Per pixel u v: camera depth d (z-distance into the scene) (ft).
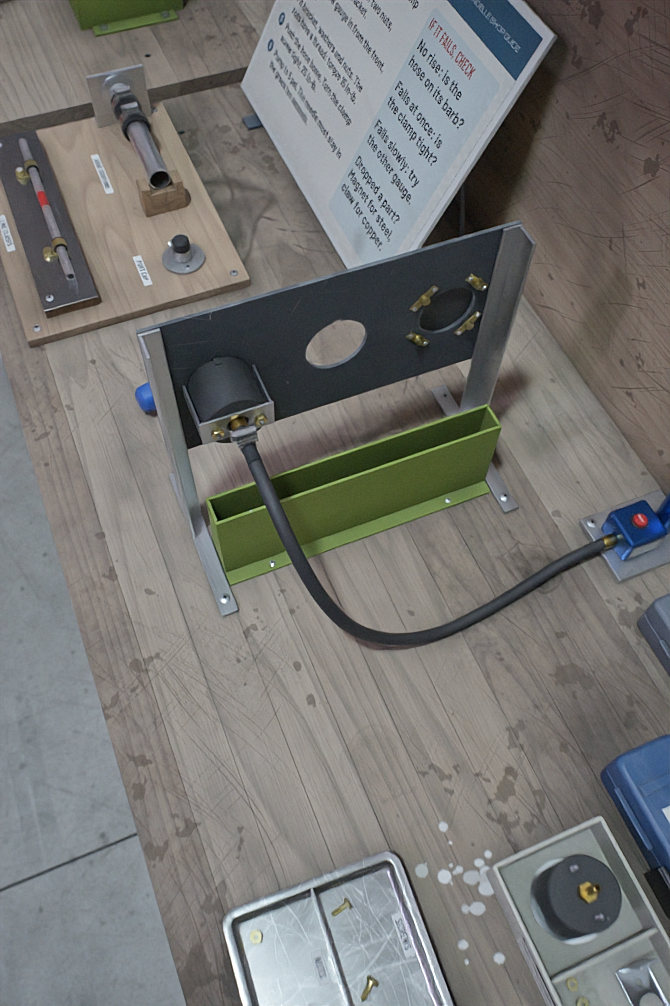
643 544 2.499
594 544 2.542
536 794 2.248
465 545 2.621
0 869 4.858
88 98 3.704
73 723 5.288
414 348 2.376
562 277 2.867
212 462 2.760
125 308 3.038
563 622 2.498
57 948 4.661
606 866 1.990
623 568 2.560
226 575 2.546
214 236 3.230
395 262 2.056
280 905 2.094
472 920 2.093
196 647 2.439
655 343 2.517
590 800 2.242
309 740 2.310
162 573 2.556
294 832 2.190
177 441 2.284
